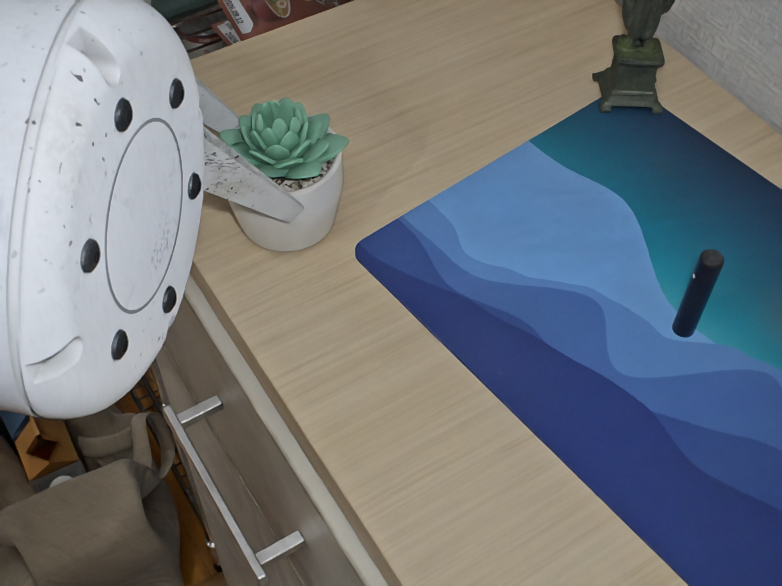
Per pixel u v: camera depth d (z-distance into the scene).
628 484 0.465
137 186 0.223
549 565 0.442
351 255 0.553
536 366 0.505
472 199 0.577
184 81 0.242
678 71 0.654
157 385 1.038
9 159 0.183
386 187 0.586
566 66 0.656
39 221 0.187
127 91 0.209
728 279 0.542
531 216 0.569
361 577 0.467
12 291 0.188
